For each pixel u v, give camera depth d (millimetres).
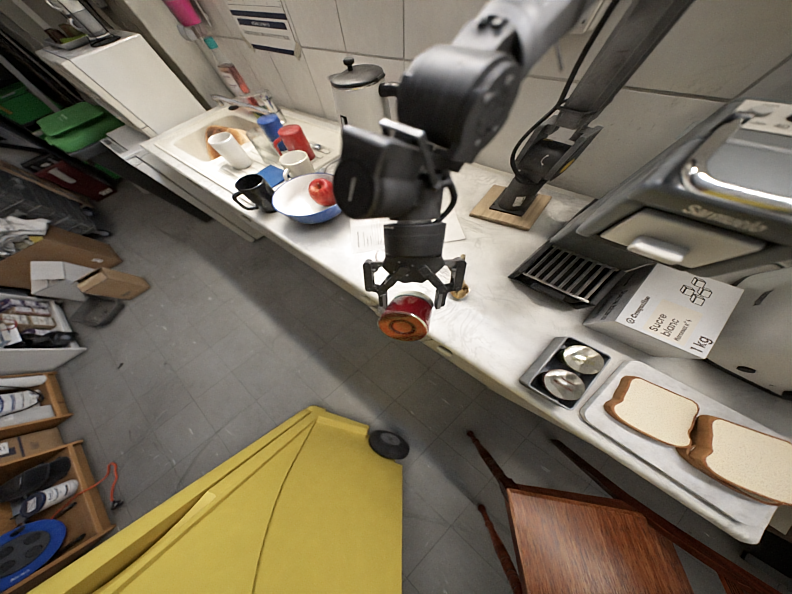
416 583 798
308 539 446
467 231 468
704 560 419
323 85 631
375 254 473
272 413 1124
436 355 1147
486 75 116
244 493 502
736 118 170
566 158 316
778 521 539
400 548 475
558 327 357
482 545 820
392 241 220
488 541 822
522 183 388
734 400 288
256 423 1112
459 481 910
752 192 140
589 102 258
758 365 260
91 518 972
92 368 1381
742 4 220
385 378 1129
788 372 244
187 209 1680
